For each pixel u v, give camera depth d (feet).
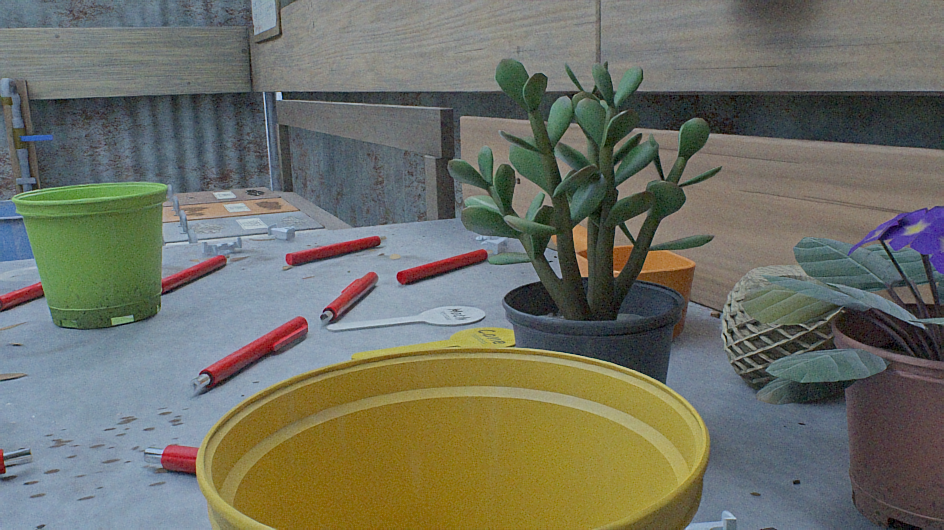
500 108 4.472
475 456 0.866
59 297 2.277
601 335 1.267
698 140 1.338
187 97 10.562
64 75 9.784
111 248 2.249
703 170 2.241
